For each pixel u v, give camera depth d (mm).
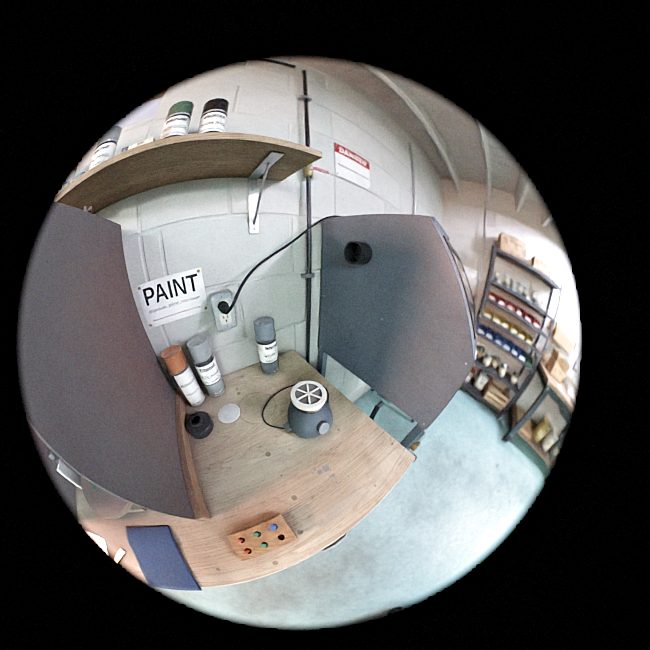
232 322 463
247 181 319
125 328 221
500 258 730
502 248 573
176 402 403
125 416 148
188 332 437
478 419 1002
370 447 338
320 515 213
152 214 228
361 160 426
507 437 584
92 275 106
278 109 174
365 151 405
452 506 452
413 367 394
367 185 514
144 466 133
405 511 588
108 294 161
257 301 530
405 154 493
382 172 511
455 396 1356
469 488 493
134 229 216
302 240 512
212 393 470
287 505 233
